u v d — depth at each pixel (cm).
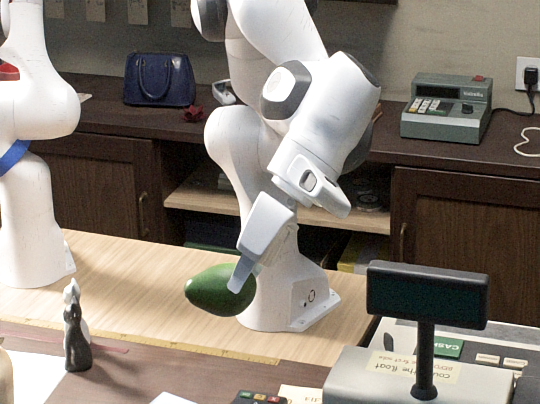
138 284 249.9
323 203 150.2
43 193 246.0
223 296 154.3
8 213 246.0
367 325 231.9
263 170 223.3
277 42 178.5
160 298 243.9
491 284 304.2
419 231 306.0
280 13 176.9
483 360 168.7
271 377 199.0
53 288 248.9
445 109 309.6
